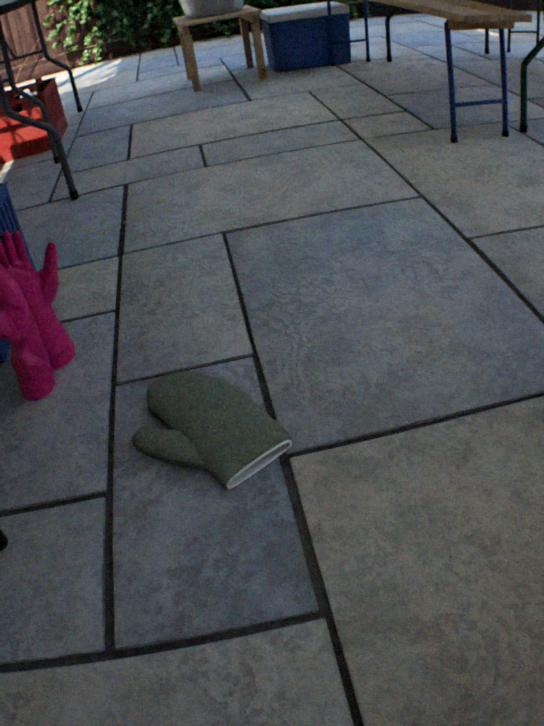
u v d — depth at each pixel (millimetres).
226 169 2018
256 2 4524
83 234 1755
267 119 2448
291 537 838
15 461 1026
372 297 1285
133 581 809
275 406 1057
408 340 1154
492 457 901
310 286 1351
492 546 778
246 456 928
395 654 680
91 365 1222
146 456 999
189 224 1696
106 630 755
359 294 1300
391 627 710
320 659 689
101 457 1009
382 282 1327
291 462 951
